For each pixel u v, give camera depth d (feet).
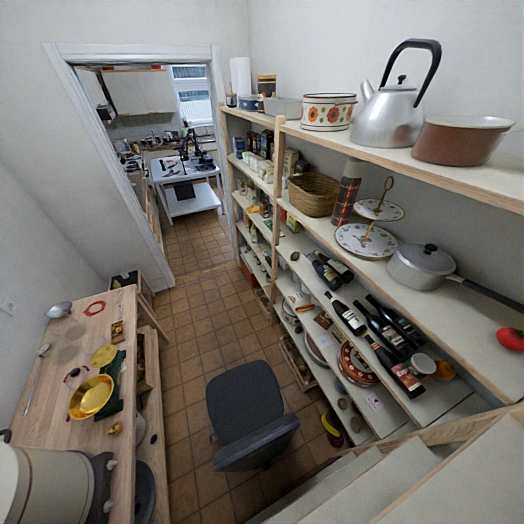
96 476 2.400
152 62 4.471
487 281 2.050
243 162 5.481
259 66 4.656
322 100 2.316
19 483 1.652
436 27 1.845
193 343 6.764
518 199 1.105
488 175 1.360
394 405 3.308
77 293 5.515
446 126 1.405
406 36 2.060
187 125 16.389
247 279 8.848
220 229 11.840
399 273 2.144
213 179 17.764
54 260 5.043
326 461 4.414
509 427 1.291
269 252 6.091
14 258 3.958
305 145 4.001
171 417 5.294
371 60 2.430
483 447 1.225
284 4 3.417
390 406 3.299
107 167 5.192
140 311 5.374
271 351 6.500
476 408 2.309
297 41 3.397
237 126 5.810
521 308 1.535
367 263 2.439
